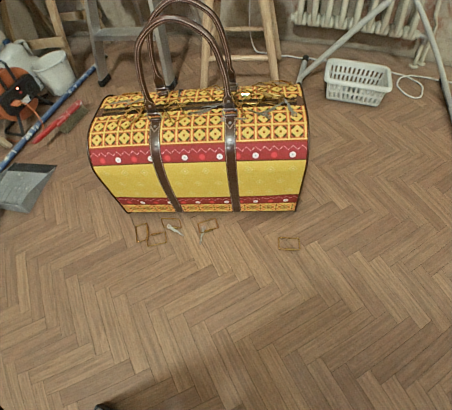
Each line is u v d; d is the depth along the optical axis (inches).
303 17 42.45
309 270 26.18
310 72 44.06
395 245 26.59
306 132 21.44
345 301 24.24
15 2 48.98
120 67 51.23
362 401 19.66
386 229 27.65
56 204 33.76
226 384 21.52
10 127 44.91
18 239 31.36
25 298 27.06
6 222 33.03
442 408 17.94
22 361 23.39
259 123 21.95
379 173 31.62
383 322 22.82
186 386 21.66
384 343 21.86
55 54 46.65
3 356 23.65
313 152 34.34
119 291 26.78
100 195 33.83
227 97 20.59
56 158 38.61
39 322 25.53
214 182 24.88
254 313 24.51
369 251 26.57
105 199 33.39
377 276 25.13
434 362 20.33
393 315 23.02
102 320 25.32
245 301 25.17
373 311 23.45
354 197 30.15
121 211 32.15
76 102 42.08
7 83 37.81
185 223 30.40
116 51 55.51
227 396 21.00
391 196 29.74
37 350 23.98
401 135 34.66
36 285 27.82
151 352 23.40
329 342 22.51
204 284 26.42
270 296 25.20
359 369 21.02
